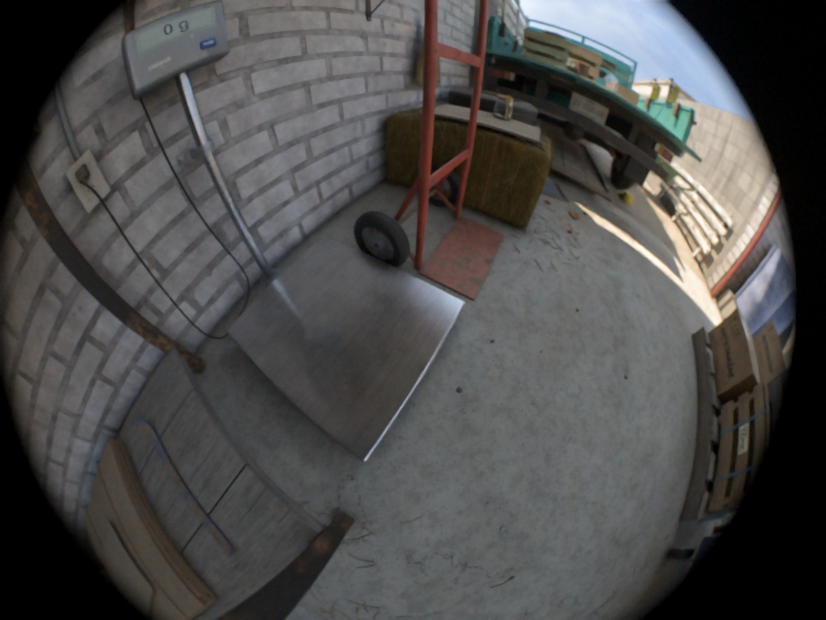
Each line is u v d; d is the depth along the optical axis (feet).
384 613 0.596
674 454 0.847
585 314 2.095
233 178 1.582
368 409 1.439
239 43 0.758
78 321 0.546
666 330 1.838
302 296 1.976
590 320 2.046
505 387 1.730
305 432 1.551
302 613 0.501
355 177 3.025
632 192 4.839
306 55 1.314
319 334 1.763
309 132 1.986
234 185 1.628
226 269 1.957
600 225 3.174
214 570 0.411
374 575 0.861
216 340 1.991
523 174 2.276
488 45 3.011
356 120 2.421
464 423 1.587
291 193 2.257
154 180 0.919
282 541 0.702
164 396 1.118
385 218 1.973
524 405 1.624
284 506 0.843
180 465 0.846
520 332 2.017
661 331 1.844
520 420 1.555
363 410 1.435
